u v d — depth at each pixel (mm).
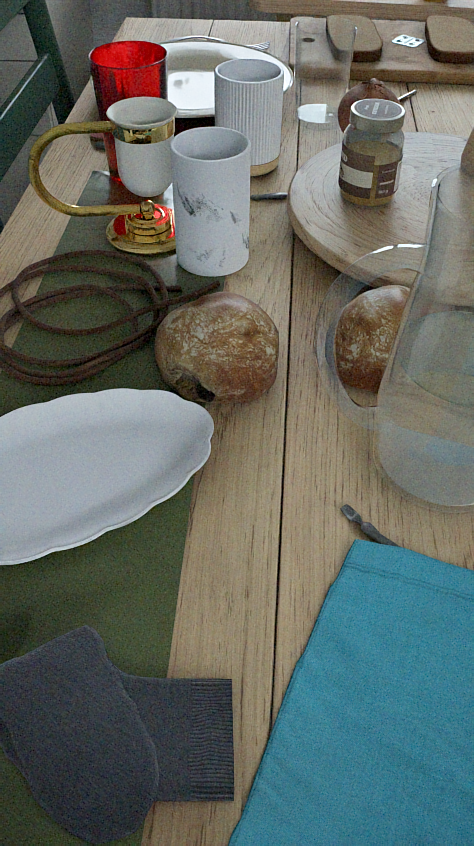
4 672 397
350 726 405
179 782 379
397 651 436
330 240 685
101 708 393
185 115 890
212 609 458
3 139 960
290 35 1130
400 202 736
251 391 567
